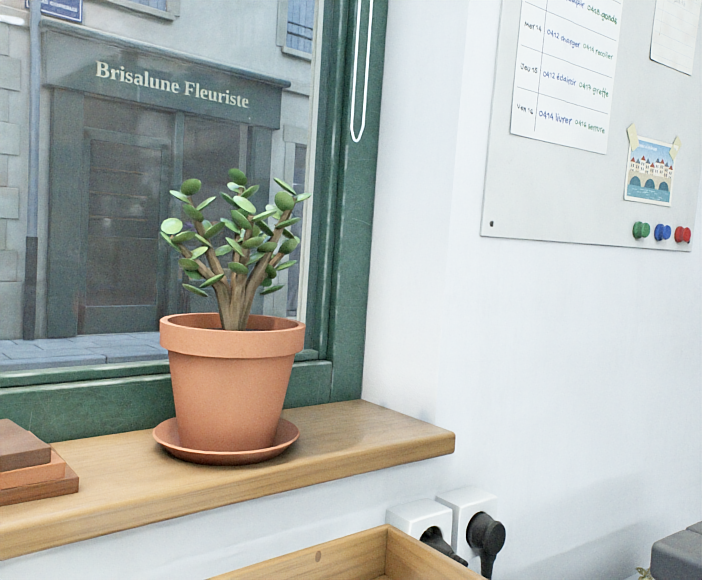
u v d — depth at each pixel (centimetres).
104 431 64.1
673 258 105.0
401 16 79.1
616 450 99.9
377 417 75.4
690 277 109.0
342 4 77.8
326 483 65.6
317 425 70.7
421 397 76.3
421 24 76.6
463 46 71.7
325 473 60.8
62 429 61.7
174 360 57.9
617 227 93.4
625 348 98.8
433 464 75.2
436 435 70.2
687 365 111.4
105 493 50.2
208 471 55.6
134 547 53.8
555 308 87.0
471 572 54.0
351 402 81.4
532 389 85.6
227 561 59.4
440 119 74.2
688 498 116.1
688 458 114.8
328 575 57.2
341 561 58.0
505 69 75.4
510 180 78.0
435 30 74.9
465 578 54.0
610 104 88.9
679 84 99.5
